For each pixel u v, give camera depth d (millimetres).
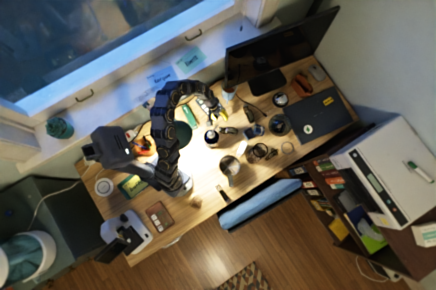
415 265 1155
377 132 1085
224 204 1238
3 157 879
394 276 1698
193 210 1230
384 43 1002
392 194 1044
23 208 1078
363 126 1378
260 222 1949
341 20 1121
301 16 1275
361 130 1252
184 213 1227
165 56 1071
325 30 1083
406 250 1164
